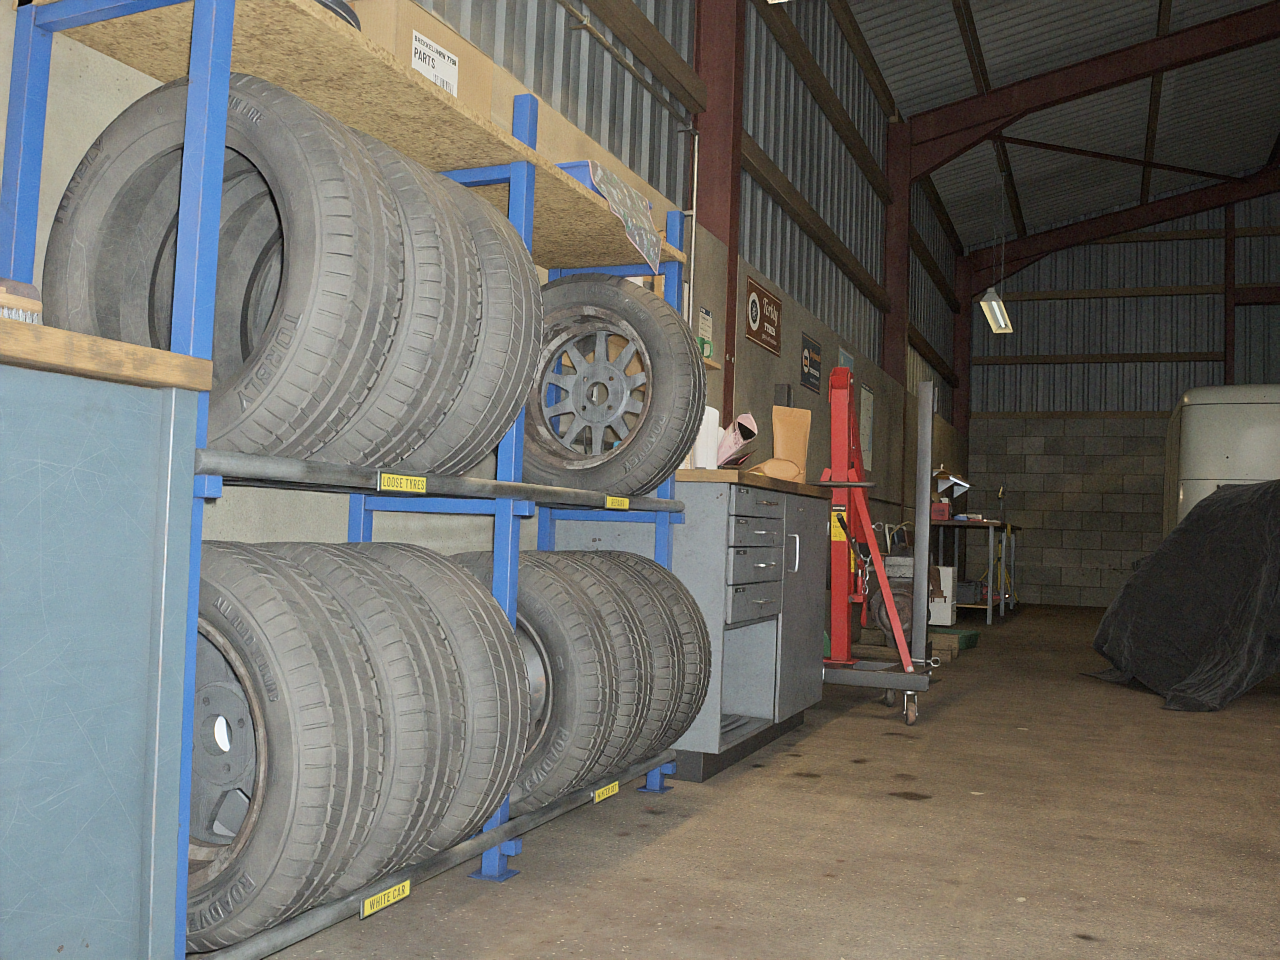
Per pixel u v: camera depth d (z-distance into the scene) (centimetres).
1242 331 1283.2
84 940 117.8
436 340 169.3
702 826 268.8
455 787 177.9
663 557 306.6
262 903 147.1
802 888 223.4
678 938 193.2
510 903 208.1
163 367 122.6
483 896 211.5
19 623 110.4
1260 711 486.7
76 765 116.9
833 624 462.1
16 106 161.8
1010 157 1119.9
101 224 165.7
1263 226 1262.4
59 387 114.4
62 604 115.2
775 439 410.5
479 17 332.3
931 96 948.7
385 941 186.1
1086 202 1308.0
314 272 146.1
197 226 146.0
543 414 295.9
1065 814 290.9
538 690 244.4
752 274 524.7
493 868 222.9
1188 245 1300.0
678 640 270.3
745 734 336.6
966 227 1331.4
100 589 119.7
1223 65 979.0
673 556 321.5
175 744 127.6
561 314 281.8
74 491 116.4
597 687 226.2
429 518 277.7
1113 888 228.0
